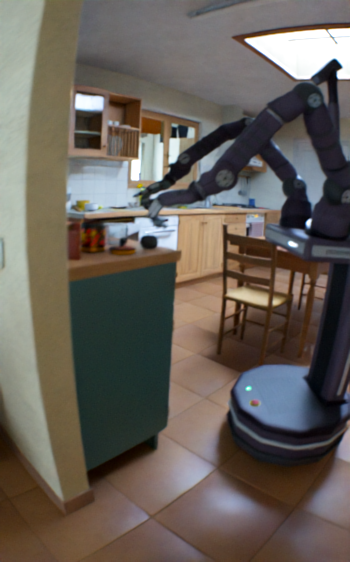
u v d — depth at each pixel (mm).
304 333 2281
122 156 3632
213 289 3975
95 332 1064
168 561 852
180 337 2676
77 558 833
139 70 3225
